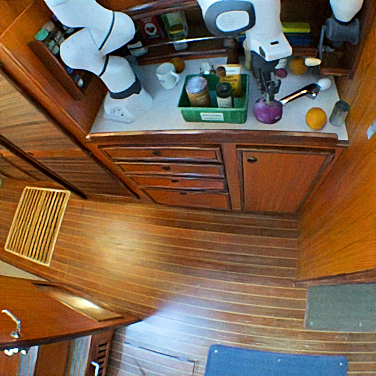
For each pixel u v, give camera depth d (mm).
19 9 569
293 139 690
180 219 1659
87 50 631
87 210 1903
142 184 1324
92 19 544
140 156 1009
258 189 1109
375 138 474
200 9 1002
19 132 1016
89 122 957
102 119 977
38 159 1313
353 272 526
